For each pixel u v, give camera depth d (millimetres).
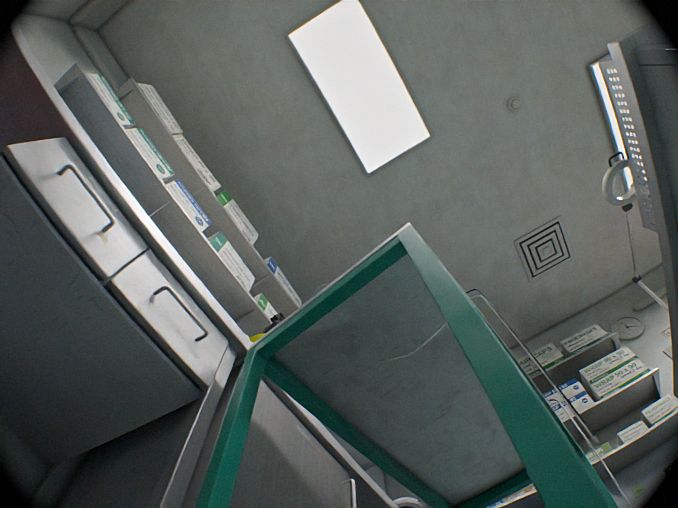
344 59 2462
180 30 2401
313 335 794
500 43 2456
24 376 701
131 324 647
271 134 2699
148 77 2518
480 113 2651
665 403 1967
